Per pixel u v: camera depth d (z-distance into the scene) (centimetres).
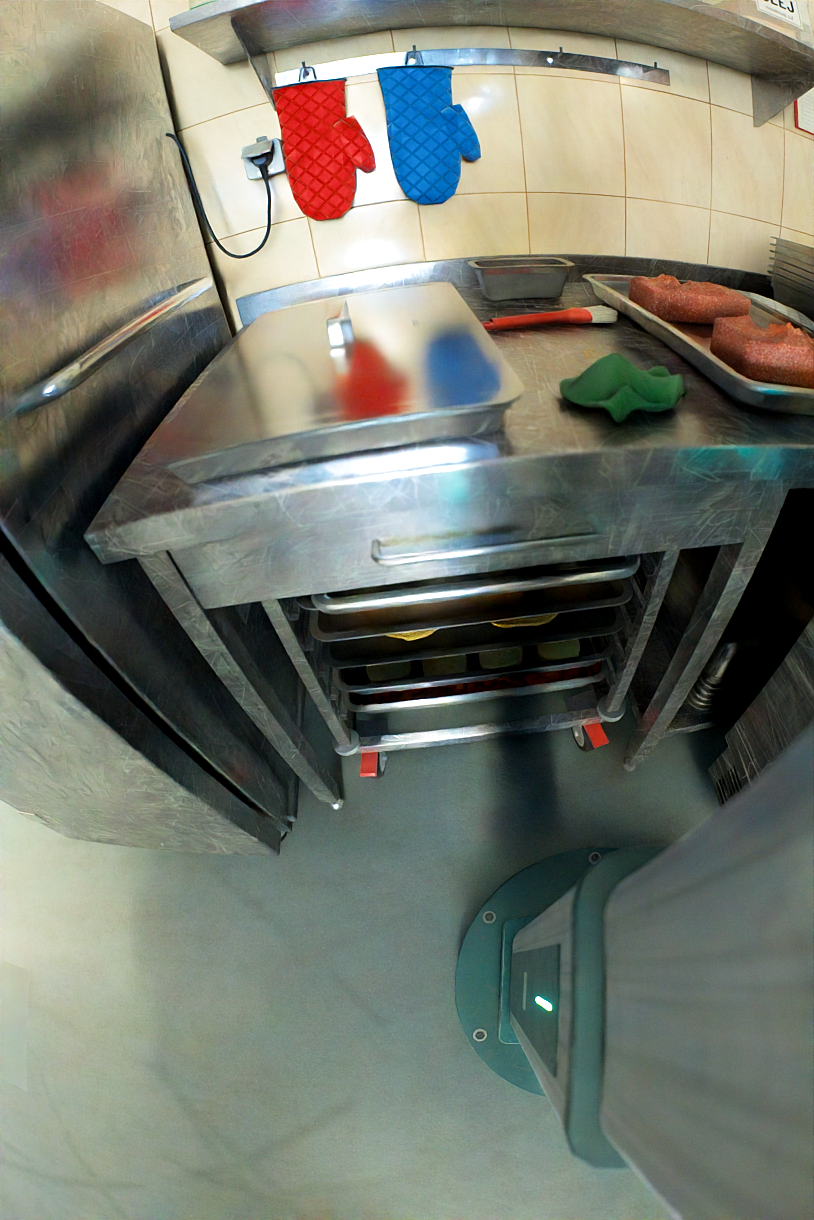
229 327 87.4
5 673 34.6
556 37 41.8
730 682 81.9
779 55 23.8
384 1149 51.7
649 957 14.6
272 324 62.8
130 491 41.6
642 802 95.8
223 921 88.3
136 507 39.2
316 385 40.9
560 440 36.8
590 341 53.2
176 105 48.6
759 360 40.8
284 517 38.6
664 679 76.9
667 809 93.4
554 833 94.9
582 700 101.9
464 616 76.1
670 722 83.0
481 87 52.2
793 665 54.1
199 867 97.3
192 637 56.3
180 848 78.9
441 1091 60.5
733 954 8.7
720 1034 7.8
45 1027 64.8
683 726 86.2
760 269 74.9
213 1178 43.7
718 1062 7.3
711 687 81.8
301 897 91.6
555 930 29.4
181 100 48.0
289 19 32.0
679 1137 7.0
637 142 58.0
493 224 74.6
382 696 98.8
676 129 53.9
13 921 84.3
